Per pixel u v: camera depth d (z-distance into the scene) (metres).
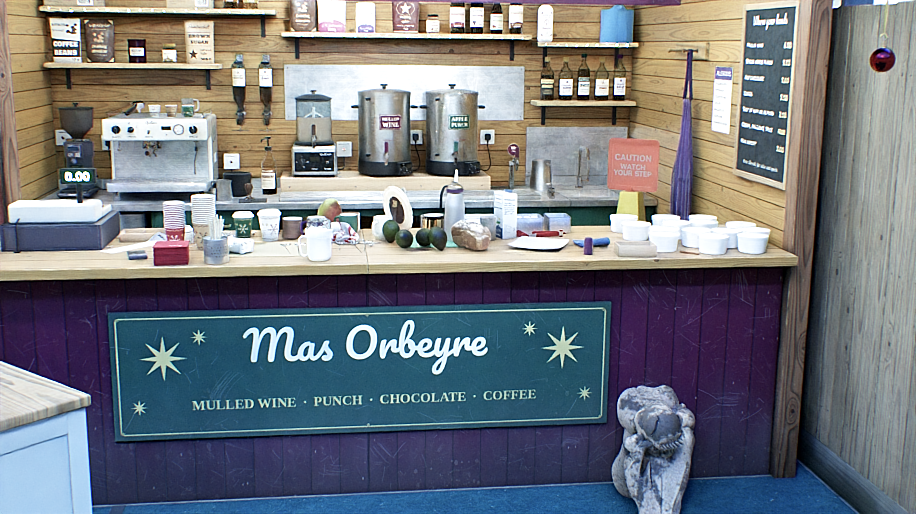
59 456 2.423
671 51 5.207
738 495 4.021
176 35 5.789
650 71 5.799
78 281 3.705
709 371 4.091
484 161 6.157
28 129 5.312
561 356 3.986
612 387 4.052
